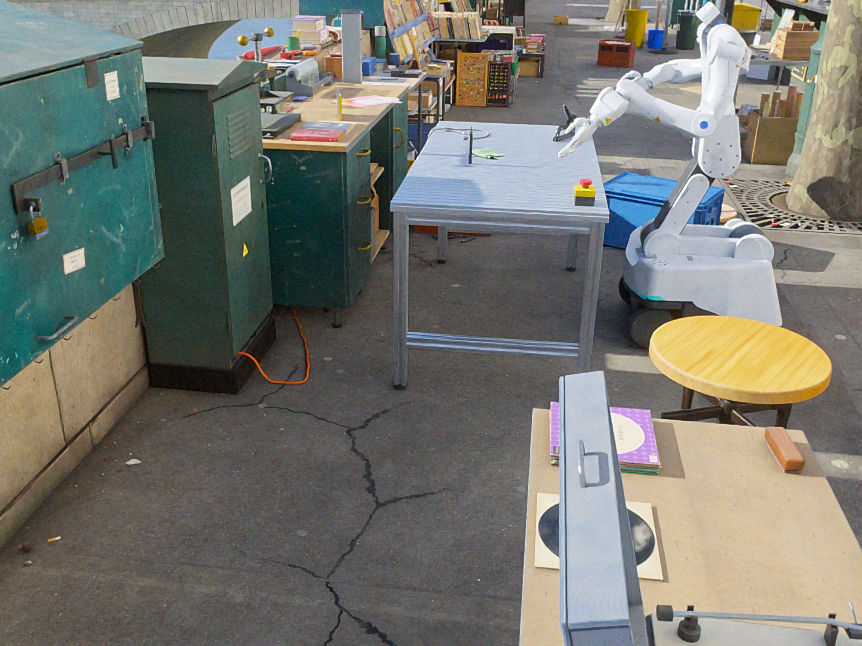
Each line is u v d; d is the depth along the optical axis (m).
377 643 2.051
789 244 4.823
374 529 2.445
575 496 0.738
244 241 3.116
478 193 3.018
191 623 2.101
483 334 3.662
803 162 5.399
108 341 2.885
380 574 2.273
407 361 3.193
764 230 5.049
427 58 7.567
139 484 2.627
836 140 5.196
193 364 3.133
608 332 3.701
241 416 3.007
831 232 5.024
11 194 1.956
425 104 6.907
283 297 3.656
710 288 3.405
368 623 2.110
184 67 2.832
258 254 3.284
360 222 3.718
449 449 2.834
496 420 3.010
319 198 3.456
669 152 6.884
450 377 3.299
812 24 6.548
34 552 2.332
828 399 3.186
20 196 1.973
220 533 2.418
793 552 1.274
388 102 4.230
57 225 2.152
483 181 3.169
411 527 2.456
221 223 2.895
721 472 1.464
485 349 3.086
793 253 4.683
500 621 2.123
